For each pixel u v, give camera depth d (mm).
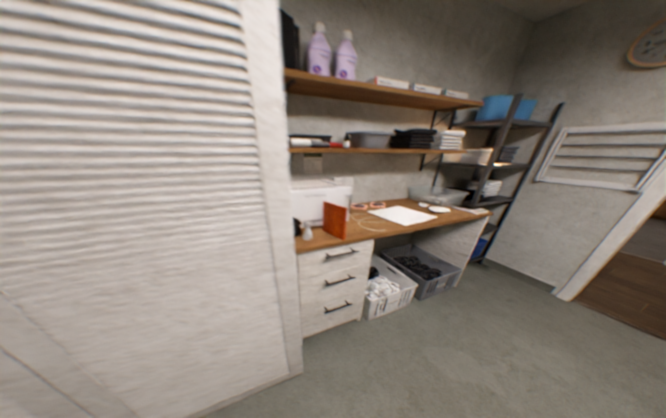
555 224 1565
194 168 447
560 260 1580
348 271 1062
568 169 1449
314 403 929
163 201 450
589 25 1254
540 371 1077
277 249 630
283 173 527
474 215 1300
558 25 1361
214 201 497
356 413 896
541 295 1646
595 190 1361
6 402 516
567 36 1337
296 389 982
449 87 1412
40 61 304
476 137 1758
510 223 1822
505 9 1312
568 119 1403
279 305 759
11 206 362
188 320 621
